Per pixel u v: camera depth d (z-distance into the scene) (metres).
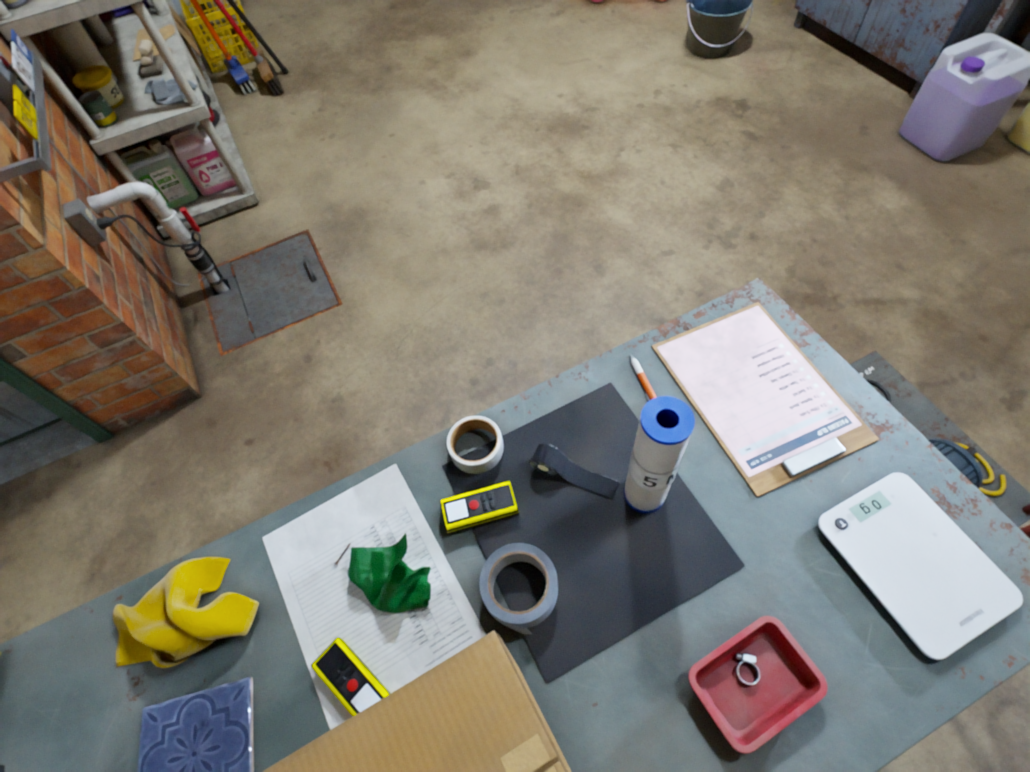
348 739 0.530
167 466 1.995
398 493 0.954
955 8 2.384
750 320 1.077
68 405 1.883
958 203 2.353
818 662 0.778
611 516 0.902
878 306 2.116
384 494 0.955
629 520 0.897
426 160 2.768
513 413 1.017
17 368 1.713
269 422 2.057
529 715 0.529
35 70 1.642
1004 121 2.593
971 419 1.856
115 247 1.985
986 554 0.833
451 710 0.536
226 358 2.225
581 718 0.765
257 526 0.943
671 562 0.858
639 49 3.127
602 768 0.734
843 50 2.976
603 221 2.458
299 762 0.524
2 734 0.809
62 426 2.110
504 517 0.905
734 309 1.099
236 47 3.284
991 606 0.781
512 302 2.261
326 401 2.085
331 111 3.045
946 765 1.393
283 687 0.813
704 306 1.108
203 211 2.589
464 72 3.142
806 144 2.616
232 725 0.785
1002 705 1.448
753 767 0.723
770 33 3.110
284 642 0.845
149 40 2.569
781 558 0.852
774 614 0.813
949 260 2.203
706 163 2.601
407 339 2.206
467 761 0.514
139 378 1.946
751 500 0.902
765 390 0.997
